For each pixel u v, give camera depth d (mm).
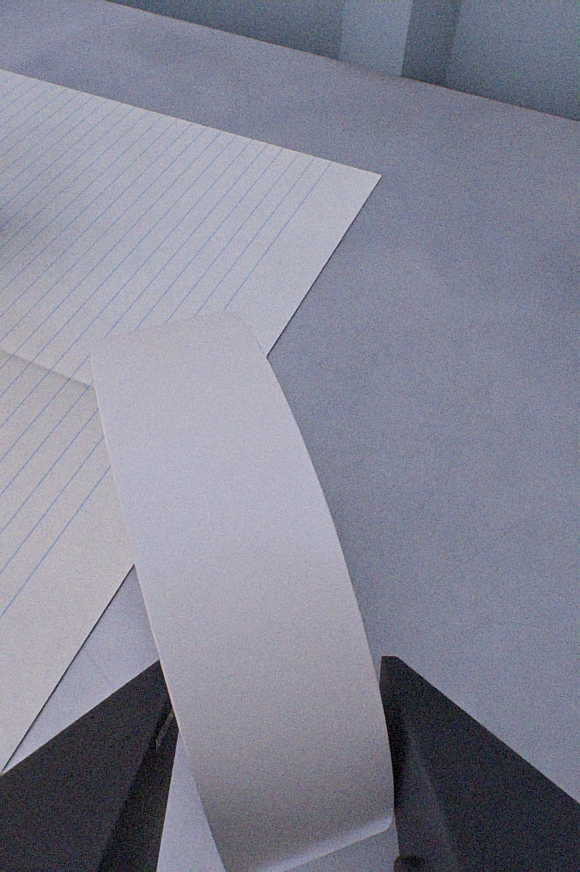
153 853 79
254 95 305
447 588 169
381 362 212
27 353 212
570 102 311
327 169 271
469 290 232
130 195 260
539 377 209
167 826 138
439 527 179
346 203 258
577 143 285
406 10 293
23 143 280
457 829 61
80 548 174
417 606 166
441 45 313
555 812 64
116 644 160
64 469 188
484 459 191
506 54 308
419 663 158
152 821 78
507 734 149
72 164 272
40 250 241
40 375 207
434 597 167
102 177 267
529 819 62
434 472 189
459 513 181
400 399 204
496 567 172
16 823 61
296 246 244
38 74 314
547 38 295
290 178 268
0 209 255
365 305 227
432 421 199
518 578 170
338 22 333
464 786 68
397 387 206
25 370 208
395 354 214
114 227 249
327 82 312
